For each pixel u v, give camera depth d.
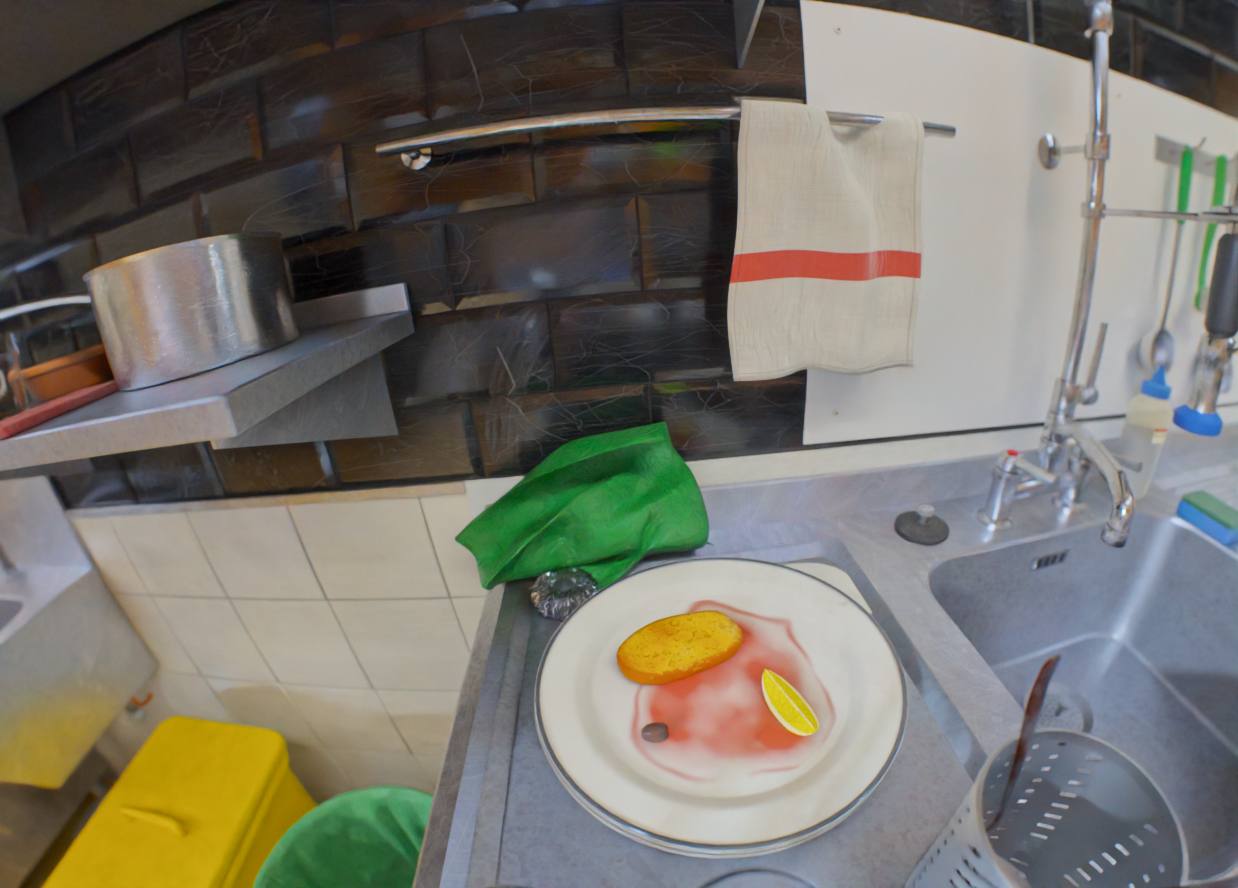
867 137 0.394
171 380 0.283
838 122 0.384
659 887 0.245
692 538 0.527
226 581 0.615
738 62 0.399
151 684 0.722
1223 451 0.631
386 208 0.441
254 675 0.703
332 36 0.362
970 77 0.402
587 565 0.537
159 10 0.286
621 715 0.364
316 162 0.411
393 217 0.446
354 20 0.355
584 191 0.452
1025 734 0.172
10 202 0.345
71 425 0.207
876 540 0.550
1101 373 0.560
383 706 0.739
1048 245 0.483
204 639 0.666
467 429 0.545
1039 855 0.195
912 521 0.562
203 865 0.408
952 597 0.529
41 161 0.346
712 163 0.445
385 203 0.438
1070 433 0.442
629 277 0.489
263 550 0.595
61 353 0.449
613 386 0.540
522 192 0.446
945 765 0.293
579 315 0.502
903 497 0.606
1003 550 0.510
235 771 0.551
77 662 0.517
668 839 0.253
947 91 0.410
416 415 0.533
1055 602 0.557
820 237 0.416
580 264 0.480
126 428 0.212
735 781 0.301
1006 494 0.521
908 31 0.384
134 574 0.604
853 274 0.421
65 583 0.536
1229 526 0.404
